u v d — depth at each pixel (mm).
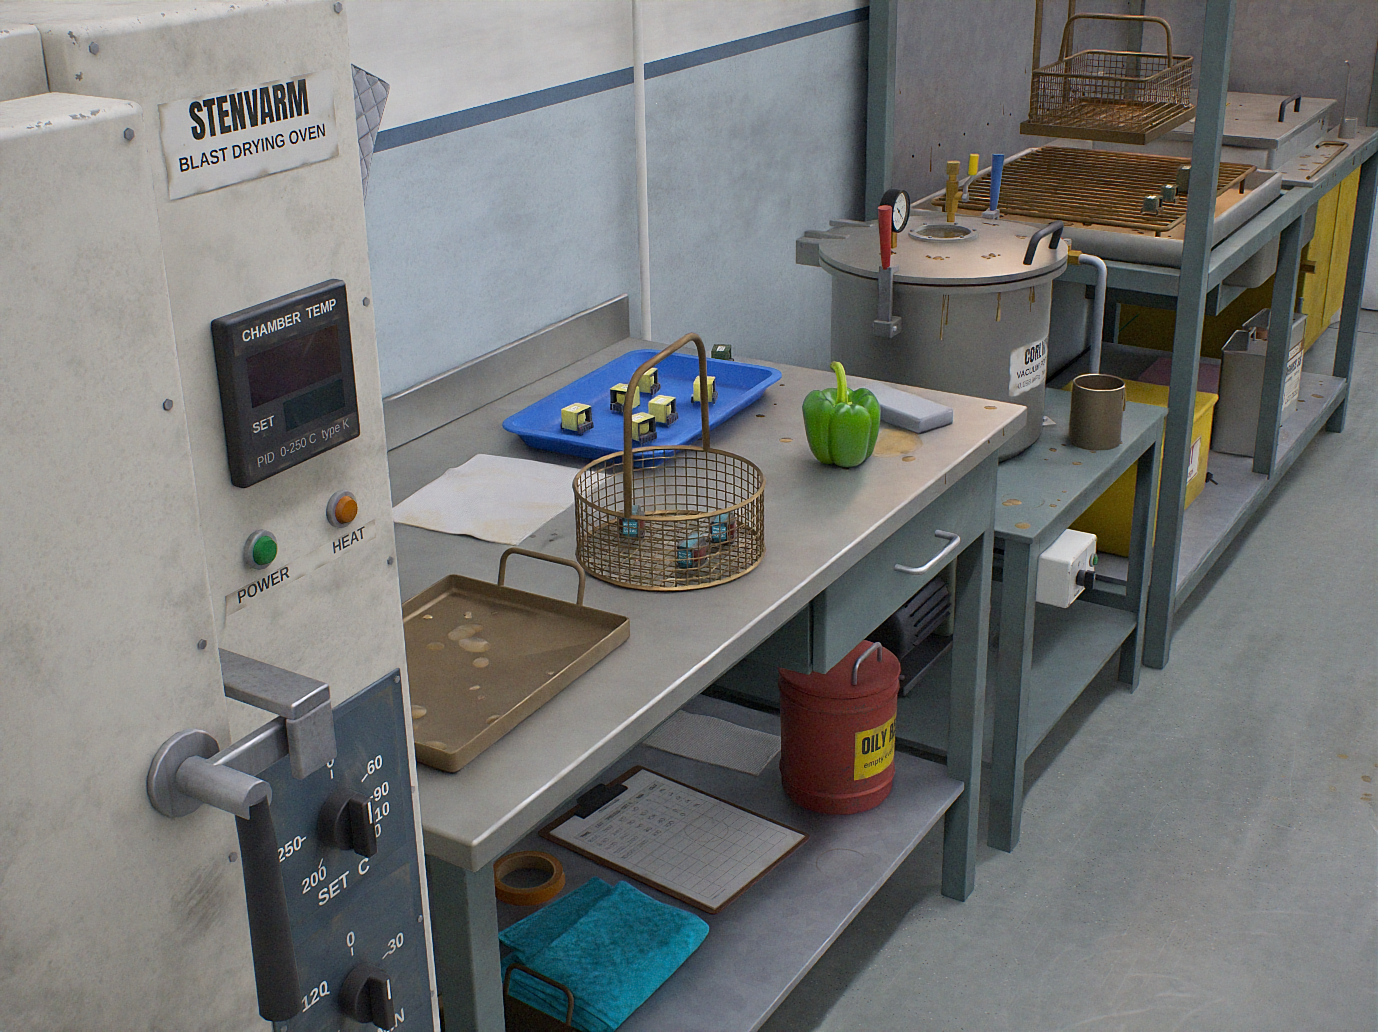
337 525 1062
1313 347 5118
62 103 806
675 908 2226
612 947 2162
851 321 2762
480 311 2415
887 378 2739
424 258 2290
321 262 1013
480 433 2297
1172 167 3544
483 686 1648
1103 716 3148
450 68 2261
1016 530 2557
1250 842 2771
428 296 2312
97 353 817
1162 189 3222
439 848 1434
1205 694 3216
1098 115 3410
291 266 992
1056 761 3008
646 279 2710
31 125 764
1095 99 3217
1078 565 2615
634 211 2700
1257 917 2590
